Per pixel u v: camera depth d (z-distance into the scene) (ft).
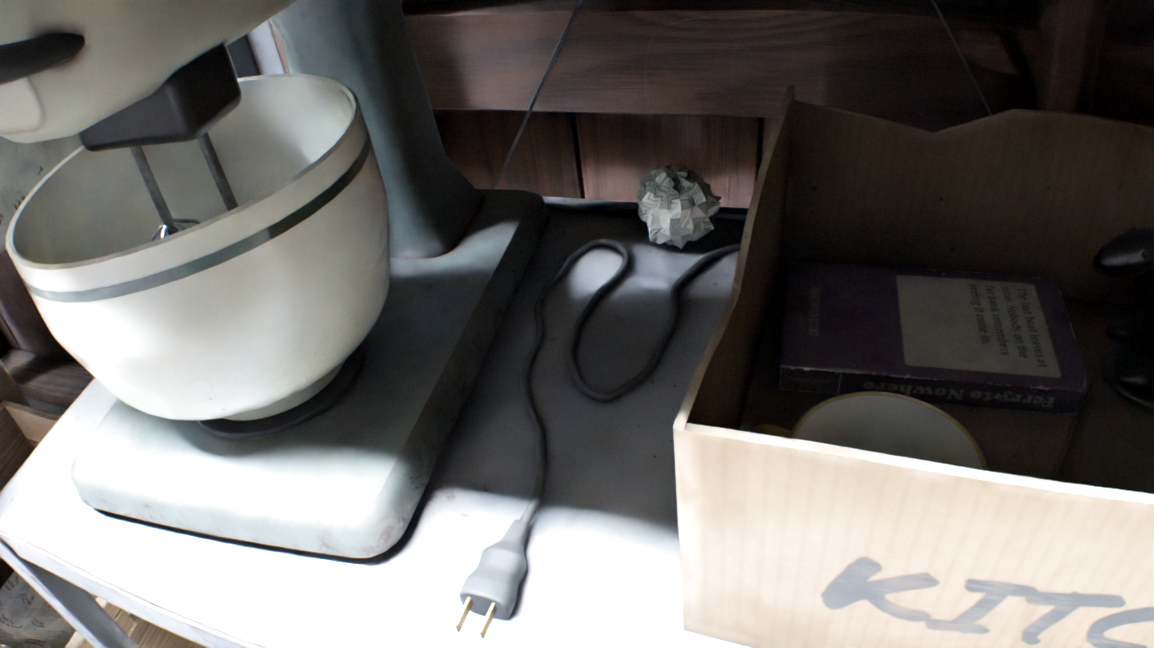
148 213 1.492
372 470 1.304
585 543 1.281
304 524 1.248
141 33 0.914
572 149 2.482
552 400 1.557
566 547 1.279
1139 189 1.378
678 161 2.397
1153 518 0.693
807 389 1.459
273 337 1.144
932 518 0.803
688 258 1.901
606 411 1.516
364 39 1.594
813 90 1.971
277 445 1.375
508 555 1.211
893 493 0.798
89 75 0.858
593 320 1.748
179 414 1.205
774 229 1.537
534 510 1.302
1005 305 1.497
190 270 1.007
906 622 0.942
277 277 1.091
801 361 1.436
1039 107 1.724
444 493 1.399
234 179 1.566
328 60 1.628
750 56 1.962
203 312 1.049
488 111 2.482
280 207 1.053
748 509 0.898
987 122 1.429
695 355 1.617
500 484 1.400
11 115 0.864
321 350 1.239
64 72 0.837
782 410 1.437
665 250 1.940
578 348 1.676
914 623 0.938
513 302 1.836
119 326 1.027
